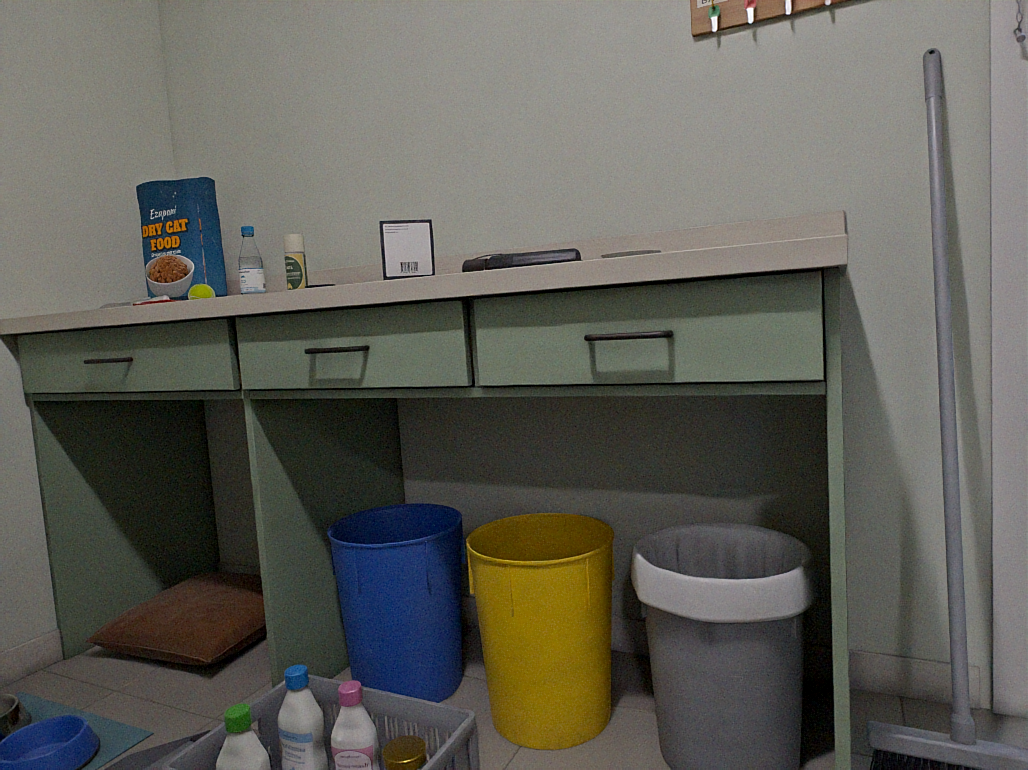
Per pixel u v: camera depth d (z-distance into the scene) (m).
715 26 1.381
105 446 1.896
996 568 1.288
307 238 1.938
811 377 0.916
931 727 1.285
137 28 2.033
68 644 1.795
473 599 1.811
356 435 1.702
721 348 0.963
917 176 1.288
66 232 1.834
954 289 1.281
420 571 1.415
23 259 1.736
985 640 1.320
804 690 1.433
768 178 1.400
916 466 1.340
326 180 1.888
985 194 1.245
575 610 1.259
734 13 1.380
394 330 1.201
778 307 0.925
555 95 1.577
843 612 0.949
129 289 1.993
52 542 1.764
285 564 1.478
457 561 1.505
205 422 2.195
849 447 1.388
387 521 1.670
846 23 1.311
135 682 1.649
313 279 1.919
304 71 1.881
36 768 1.271
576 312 1.051
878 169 1.314
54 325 1.575
